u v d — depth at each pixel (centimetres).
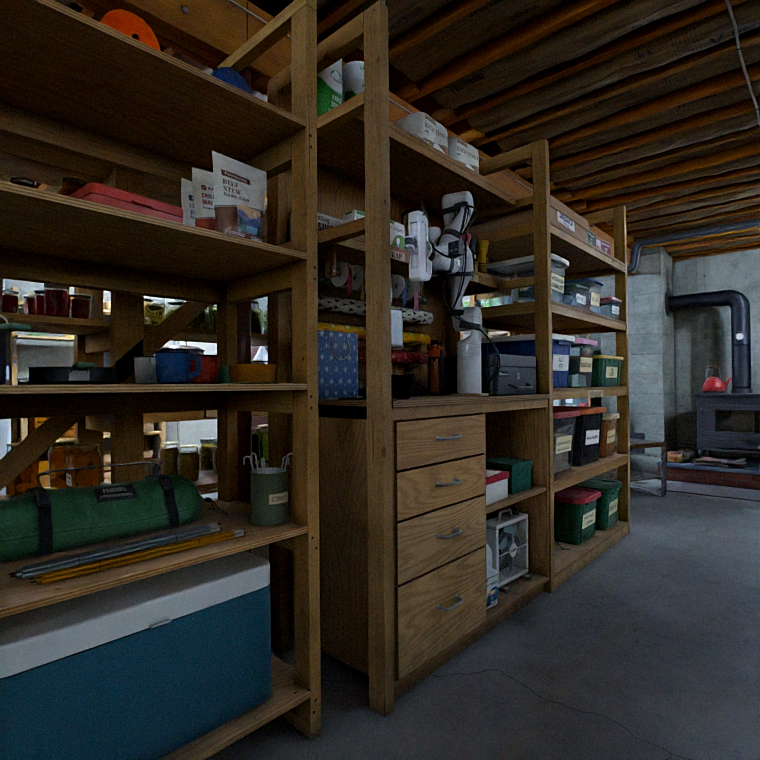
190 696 108.3
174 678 105.8
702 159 304.4
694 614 193.7
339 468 154.3
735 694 142.6
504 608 186.7
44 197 85.3
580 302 253.5
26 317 135.6
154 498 124.5
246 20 170.0
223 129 129.7
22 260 118.1
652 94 232.8
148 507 122.7
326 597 158.4
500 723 132.7
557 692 145.9
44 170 155.8
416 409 148.8
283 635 169.7
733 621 187.1
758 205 380.8
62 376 105.9
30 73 104.4
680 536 293.6
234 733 111.4
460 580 163.6
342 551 153.3
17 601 82.8
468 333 329.6
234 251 120.7
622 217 302.4
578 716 134.9
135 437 153.1
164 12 148.6
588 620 190.8
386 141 139.5
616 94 228.5
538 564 218.6
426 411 152.4
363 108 145.0
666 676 152.7
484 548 175.0
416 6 174.6
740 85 224.7
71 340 443.1
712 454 504.1
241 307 169.1
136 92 112.4
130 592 107.1
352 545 150.3
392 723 133.3
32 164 151.3
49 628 90.6
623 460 294.2
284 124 127.7
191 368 123.9
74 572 93.9
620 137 275.3
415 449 146.9
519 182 318.0
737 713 134.1
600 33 187.2
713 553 263.1
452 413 162.7
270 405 139.4
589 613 196.6
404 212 220.6
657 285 493.8
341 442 153.7
